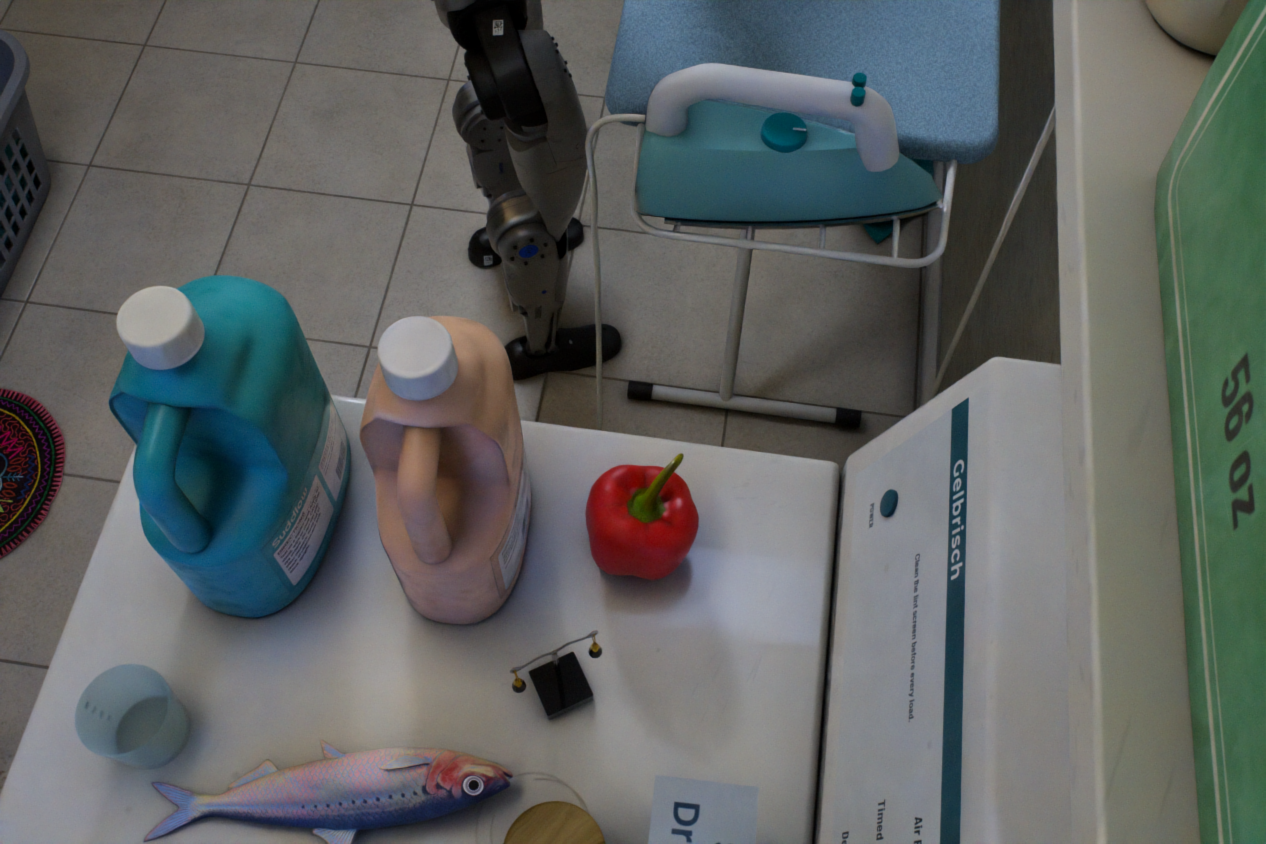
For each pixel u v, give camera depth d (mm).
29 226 2183
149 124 2317
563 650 883
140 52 2406
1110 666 278
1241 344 269
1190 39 363
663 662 878
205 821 826
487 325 2099
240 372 745
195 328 706
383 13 2455
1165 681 277
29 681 1804
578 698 854
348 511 935
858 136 1060
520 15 1482
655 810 728
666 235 1128
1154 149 351
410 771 806
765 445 1988
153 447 719
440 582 812
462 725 857
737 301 1921
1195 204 308
